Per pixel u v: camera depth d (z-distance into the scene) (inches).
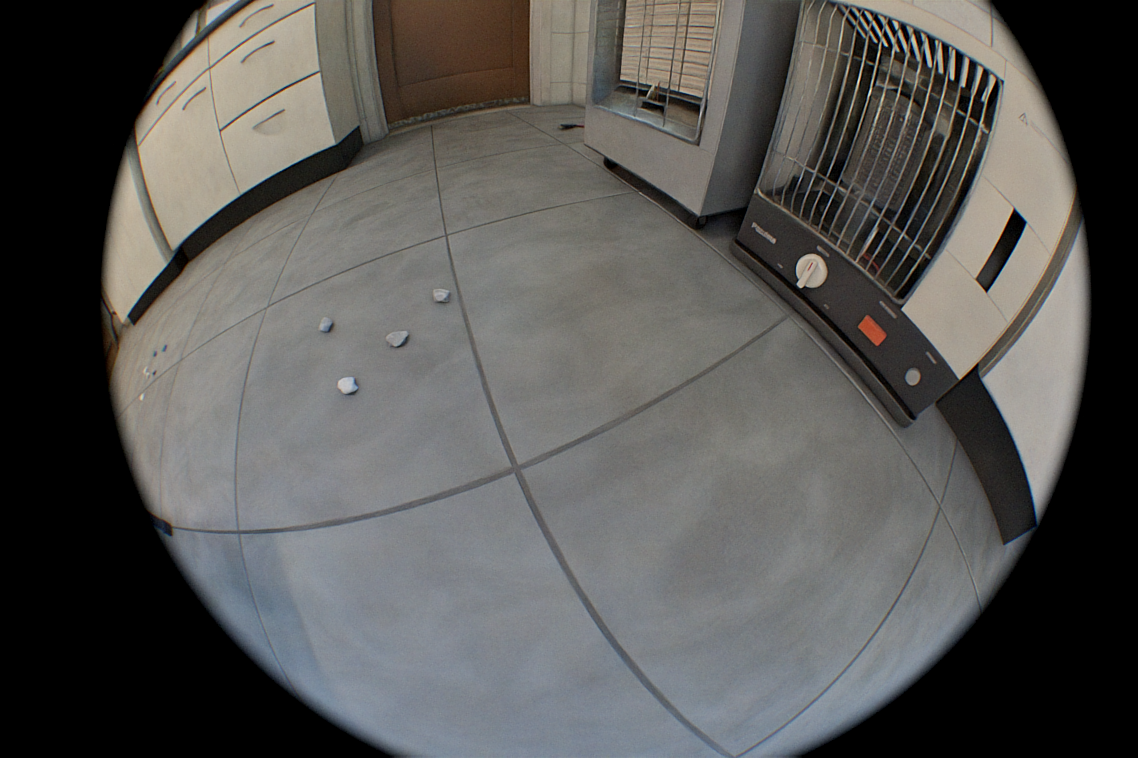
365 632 3.36
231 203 20.31
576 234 19.30
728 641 4.58
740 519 7.90
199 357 8.15
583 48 47.32
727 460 9.55
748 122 13.70
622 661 4.42
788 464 9.22
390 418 9.74
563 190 24.14
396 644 3.50
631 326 14.04
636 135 19.64
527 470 9.14
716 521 7.94
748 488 8.71
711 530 7.72
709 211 17.47
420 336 12.78
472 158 30.40
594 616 5.70
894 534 5.71
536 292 15.30
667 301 15.35
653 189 25.49
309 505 6.16
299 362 10.61
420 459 8.84
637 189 25.12
